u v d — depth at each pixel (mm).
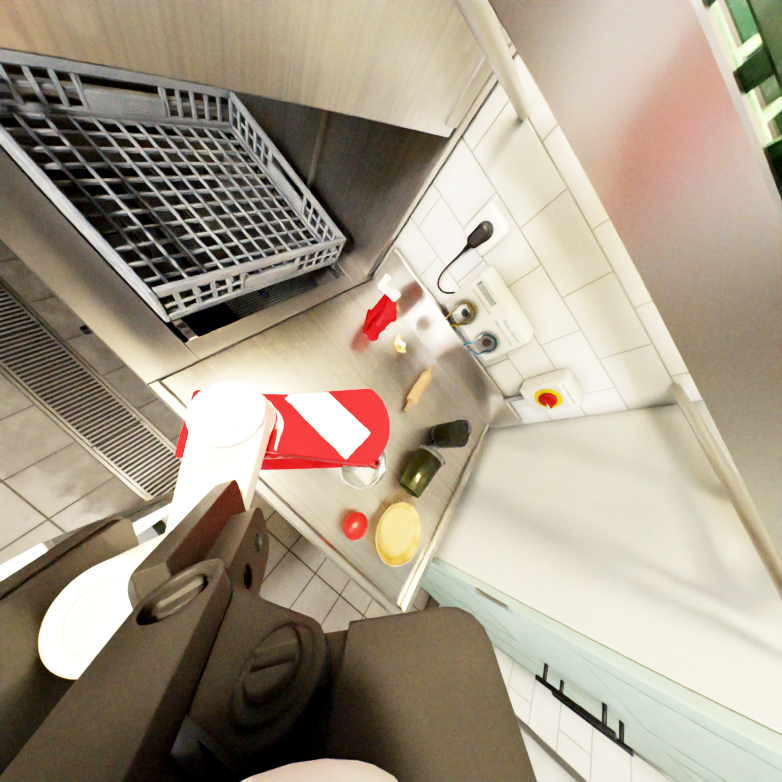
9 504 717
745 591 279
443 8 231
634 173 107
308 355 591
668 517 383
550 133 400
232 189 595
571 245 473
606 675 347
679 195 101
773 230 88
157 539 55
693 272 114
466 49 293
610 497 466
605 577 376
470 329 638
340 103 243
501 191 486
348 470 559
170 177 514
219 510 58
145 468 920
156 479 932
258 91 188
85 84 476
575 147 117
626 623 323
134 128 553
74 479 810
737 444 149
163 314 423
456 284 669
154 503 695
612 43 88
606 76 95
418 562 595
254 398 91
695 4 71
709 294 114
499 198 495
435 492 691
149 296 372
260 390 505
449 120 386
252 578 52
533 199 465
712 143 86
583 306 524
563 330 578
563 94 108
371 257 725
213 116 636
